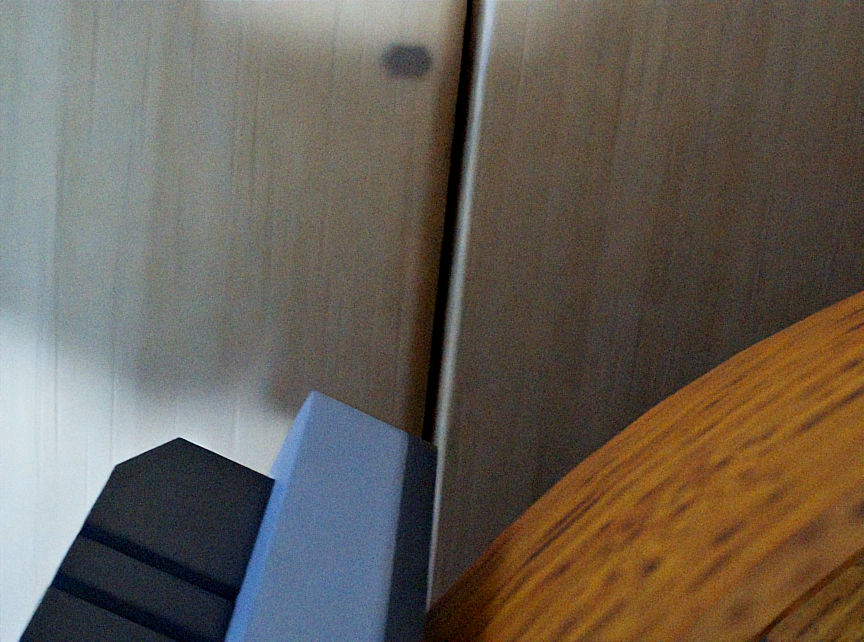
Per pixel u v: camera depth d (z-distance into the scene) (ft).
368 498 0.198
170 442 0.213
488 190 0.323
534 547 0.201
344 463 0.204
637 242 0.338
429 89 0.312
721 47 0.331
